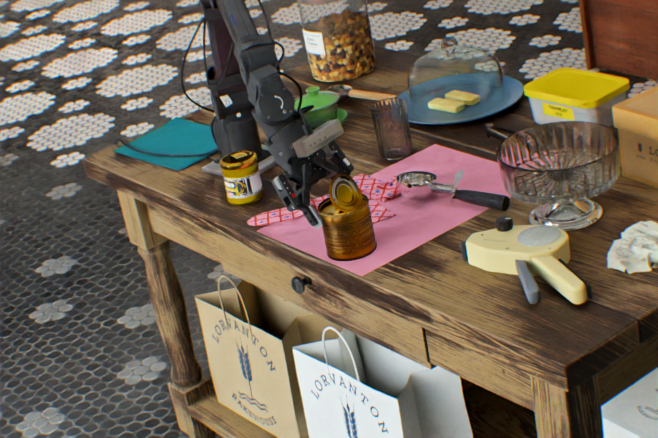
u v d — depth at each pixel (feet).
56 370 12.593
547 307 6.665
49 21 23.987
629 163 7.720
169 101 18.796
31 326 13.487
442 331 6.854
